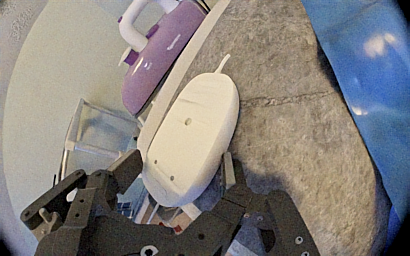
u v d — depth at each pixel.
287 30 0.109
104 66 0.695
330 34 0.063
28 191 0.369
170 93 0.199
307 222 0.054
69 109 0.602
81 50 0.552
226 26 0.173
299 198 0.065
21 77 0.297
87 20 0.500
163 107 0.198
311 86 0.083
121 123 0.901
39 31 0.298
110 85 0.765
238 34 0.152
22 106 0.340
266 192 0.081
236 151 0.108
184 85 0.180
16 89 0.284
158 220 1.178
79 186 0.060
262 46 0.124
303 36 0.096
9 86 0.235
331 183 0.054
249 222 0.050
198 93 0.109
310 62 0.087
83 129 0.702
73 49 0.512
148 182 0.099
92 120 0.737
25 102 0.354
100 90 0.726
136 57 0.222
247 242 0.072
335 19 0.067
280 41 0.112
